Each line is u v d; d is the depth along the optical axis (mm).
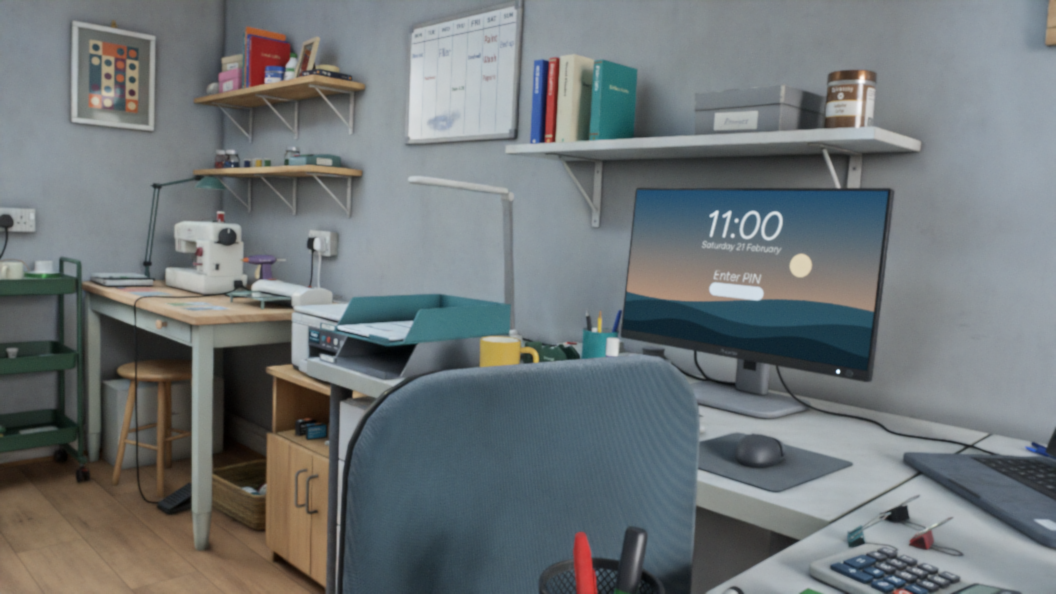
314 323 2203
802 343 1377
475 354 1726
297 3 3067
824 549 820
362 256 2792
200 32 3471
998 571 783
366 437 614
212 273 2873
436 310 1636
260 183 3332
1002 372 1368
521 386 681
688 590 843
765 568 767
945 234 1428
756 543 1720
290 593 2179
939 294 1438
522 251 2214
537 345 1831
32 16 3014
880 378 1519
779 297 1413
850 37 1539
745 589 719
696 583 1834
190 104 3473
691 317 1549
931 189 1442
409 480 625
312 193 3027
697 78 1791
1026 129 1330
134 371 2856
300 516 2202
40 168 3087
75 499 2781
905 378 1486
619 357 767
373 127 2719
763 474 1059
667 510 807
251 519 2595
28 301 3104
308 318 2226
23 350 3058
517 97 2201
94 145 3216
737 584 729
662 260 1607
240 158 3461
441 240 2471
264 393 3365
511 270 1977
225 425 3616
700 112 1578
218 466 3224
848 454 1188
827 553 810
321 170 2657
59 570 2238
